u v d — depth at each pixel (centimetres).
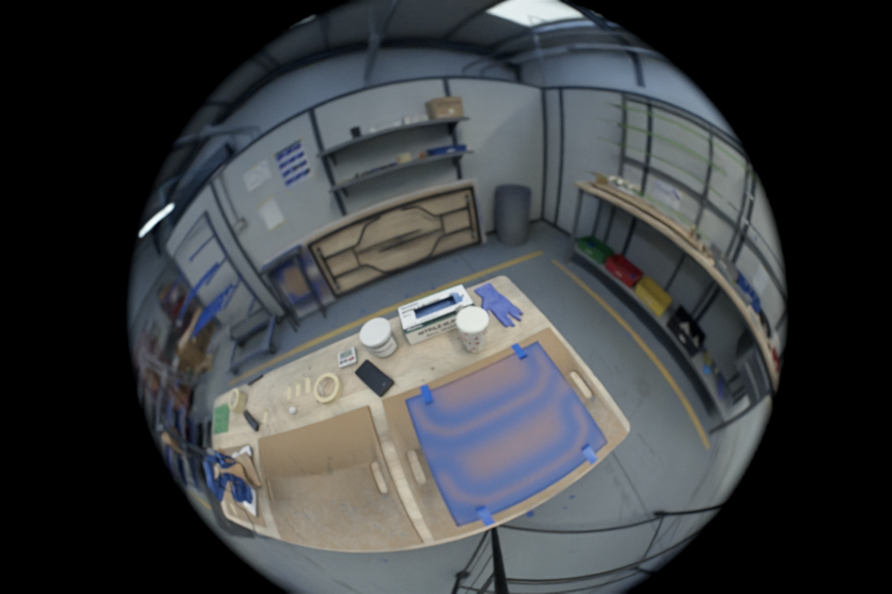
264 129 186.5
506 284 82.3
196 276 96.1
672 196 85.4
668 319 113.0
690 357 85.9
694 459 45.0
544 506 71.7
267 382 61.7
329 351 70.2
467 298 69.9
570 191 198.7
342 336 171.6
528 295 177.2
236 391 52.9
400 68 230.4
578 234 221.3
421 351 66.4
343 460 42.6
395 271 213.8
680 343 96.0
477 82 112.7
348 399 56.8
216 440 36.0
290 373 64.5
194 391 122.3
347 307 196.7
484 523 30.0
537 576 34.2
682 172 62.6
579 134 137.7
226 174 68.5
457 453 43.7
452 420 49.8
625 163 113.2
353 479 38.9
